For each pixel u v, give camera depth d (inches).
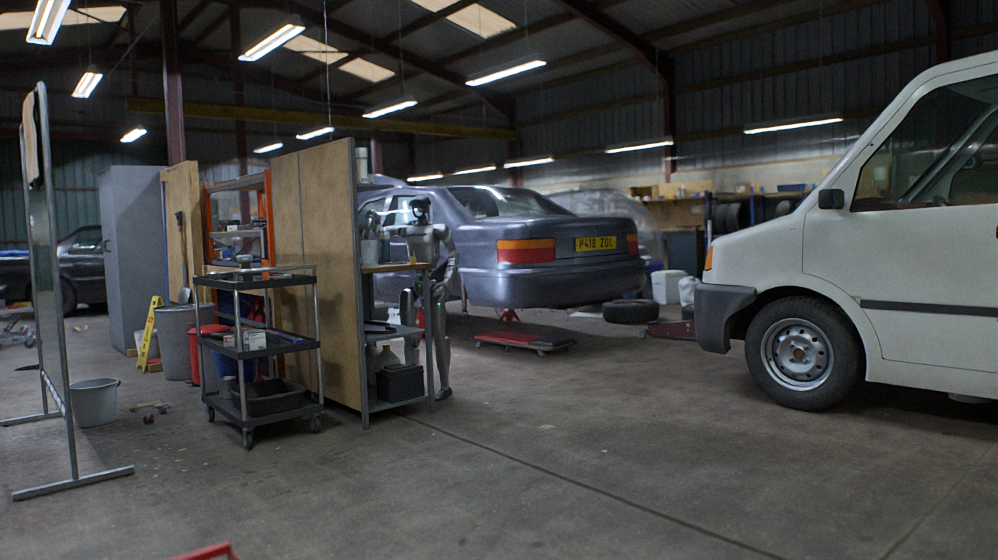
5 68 514.16
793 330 140.99
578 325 270.93
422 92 673.19
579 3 423.14
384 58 591.91
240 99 494.43
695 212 476.49
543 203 270.10
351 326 139.62
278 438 134.90
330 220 143.61
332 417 149.10
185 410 158.75
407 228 163.73
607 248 217.31
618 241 221.95
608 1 424.89
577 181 572.11
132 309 234.85
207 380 172.87
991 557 77.13
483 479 109.45
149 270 238.18
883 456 111.95
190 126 621.42
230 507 101.04
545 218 209.25
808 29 411.80
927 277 117.59
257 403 129.63
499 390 168.63
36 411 161.26
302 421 146.64
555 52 527.09
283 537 90.51
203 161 627.73
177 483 111.48
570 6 414.29
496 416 145.64
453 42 536.45
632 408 147.90
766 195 433.97
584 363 197.31
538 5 455.71
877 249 123.95
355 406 141.11
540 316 301.43
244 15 539.85
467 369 194.85
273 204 168.92
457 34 522.81
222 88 640.48
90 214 572.76
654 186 496.59
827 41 402.59
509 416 145.29
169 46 269.58
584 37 495.72
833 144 405.73
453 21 500.21
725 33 457.37
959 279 113.62
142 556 85.78
